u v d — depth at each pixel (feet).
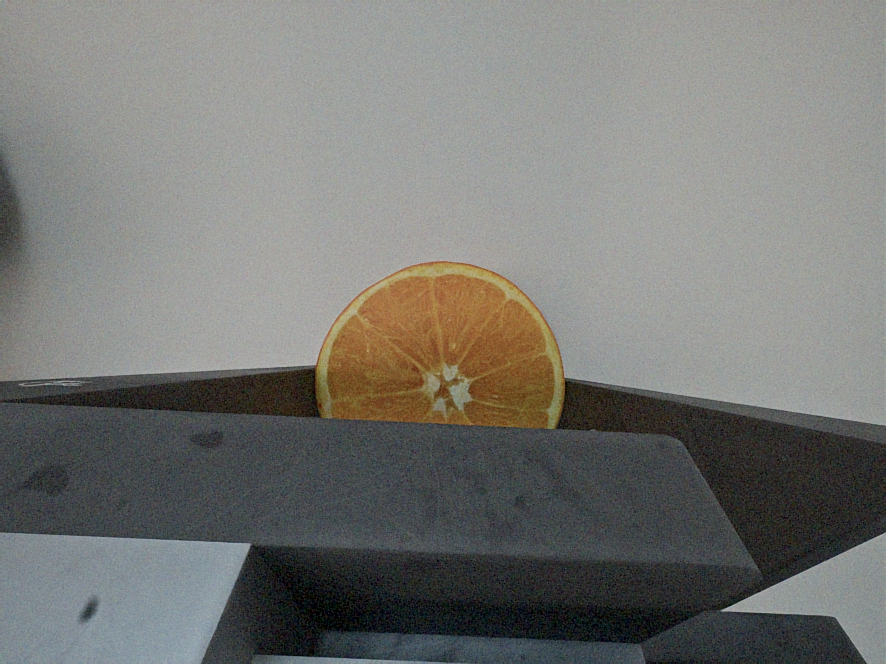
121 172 0.401
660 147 0.393
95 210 0.407
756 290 0.410
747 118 0.389
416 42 0.383
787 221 0.401
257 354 0.424
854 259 0.405
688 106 0.388
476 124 0.392
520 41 0.382
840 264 0.406
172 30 0.384
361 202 0.403
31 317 0.422
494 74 0.386
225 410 0.187
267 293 0.416
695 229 0.403
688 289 0.411
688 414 0.165
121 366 0.428
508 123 0.392
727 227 0.402
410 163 0.397
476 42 0.382
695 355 0.420
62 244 0.411
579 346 0.420
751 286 0.410
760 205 0.399
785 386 0.423
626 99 0.388
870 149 0.391
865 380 0.421
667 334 0.417
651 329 0.417
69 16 0.383
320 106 0.391
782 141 0.391
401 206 0.403
